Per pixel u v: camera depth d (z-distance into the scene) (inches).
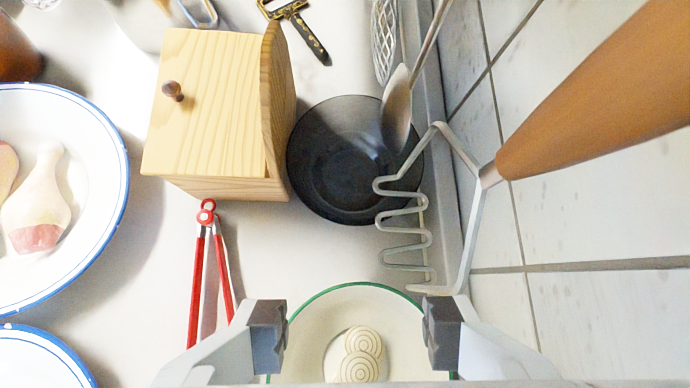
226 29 17.11
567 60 7.36
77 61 16.09
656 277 5.57
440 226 13.07
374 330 13.37
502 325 10.43
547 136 3.11
